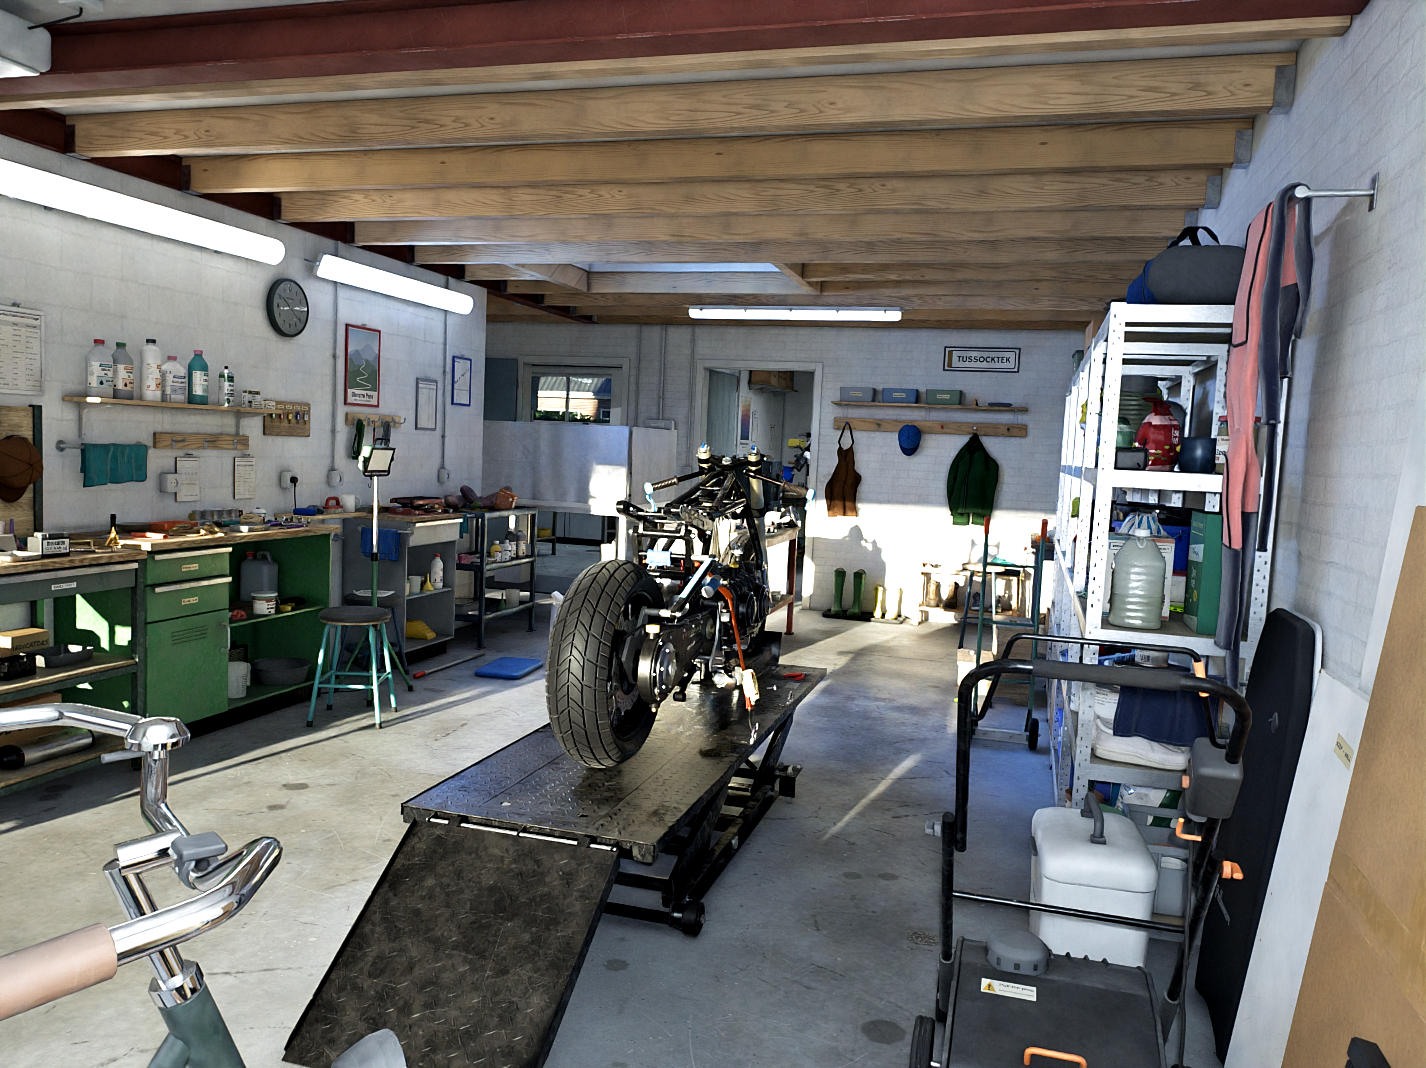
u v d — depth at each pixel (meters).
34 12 3.180
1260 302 2.445
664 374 9.422
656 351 9.428
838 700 5.898
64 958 0.561
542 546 13.500
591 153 4.279
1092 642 1.617
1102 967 2.354
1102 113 3.183
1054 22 2.536
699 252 6.071
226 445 5.222
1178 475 2.907
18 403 4.156
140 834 3.530
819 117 3.411
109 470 4.499
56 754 3.877
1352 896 1.622
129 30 3.261
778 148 4.066
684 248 6.095
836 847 3.706
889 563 8.982
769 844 3.705
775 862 3.546
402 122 3.829
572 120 3.647
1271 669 2.527
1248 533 2.573
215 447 5.153
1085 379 4.640
